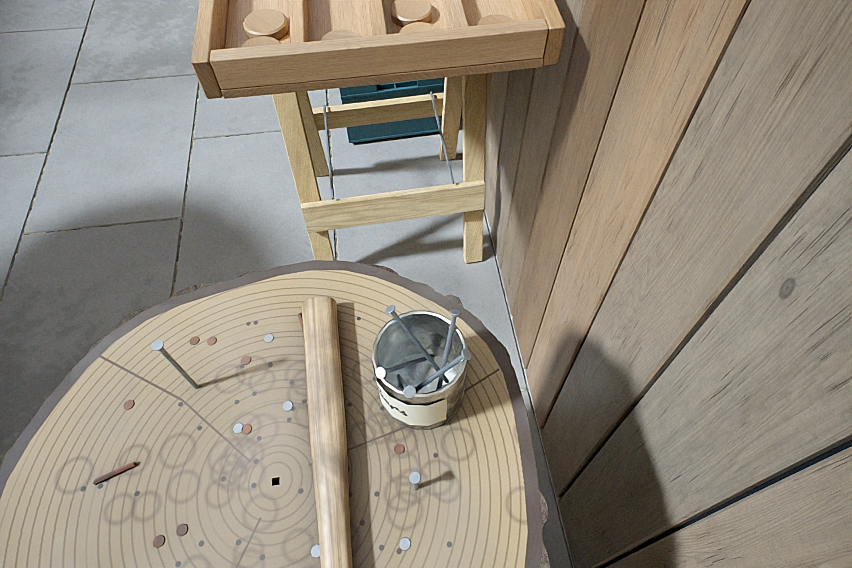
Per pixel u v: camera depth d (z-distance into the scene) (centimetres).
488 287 137.4
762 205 40.3
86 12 202.7
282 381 49.8
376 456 46.1
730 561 50.6
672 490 60.1
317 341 49.1
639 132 57.4
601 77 65.1
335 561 40.0
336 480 43.0
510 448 46.2
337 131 168.3
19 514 44.4
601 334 74.9
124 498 44.8
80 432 47.8
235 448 46.7
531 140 97.6
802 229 36.9
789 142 37.1
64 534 43.6
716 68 44.8
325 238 128.8
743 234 42.8
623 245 64.5
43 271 142.6
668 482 60.8
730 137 43.0
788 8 36.1
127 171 160.8
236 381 49.9
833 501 37.3
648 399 63.0
